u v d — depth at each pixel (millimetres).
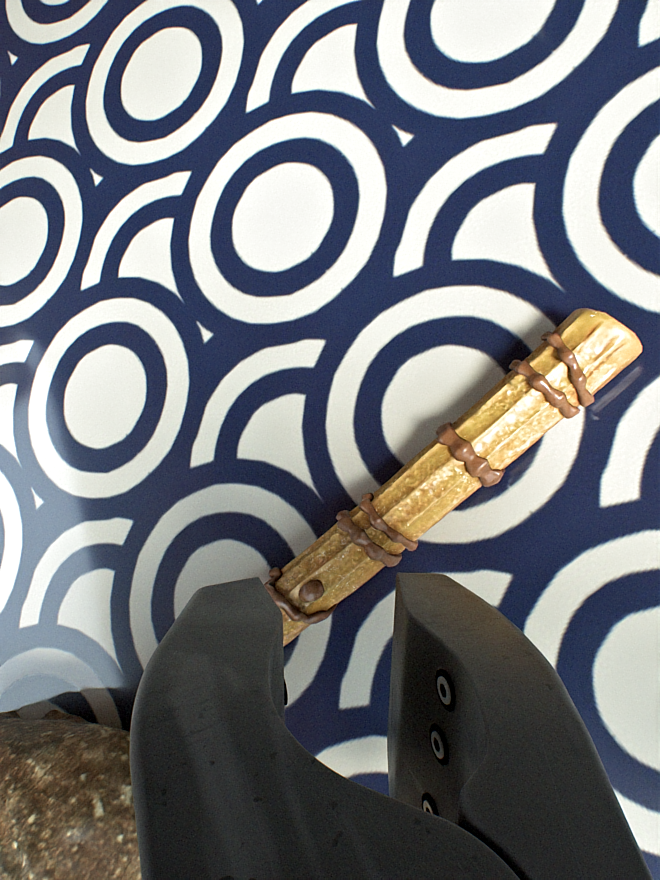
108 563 298
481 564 232
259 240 293
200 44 327
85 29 363
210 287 300
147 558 290
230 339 291
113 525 301
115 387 313
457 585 169
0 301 356
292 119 296
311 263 280
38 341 339
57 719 271
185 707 121
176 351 302
